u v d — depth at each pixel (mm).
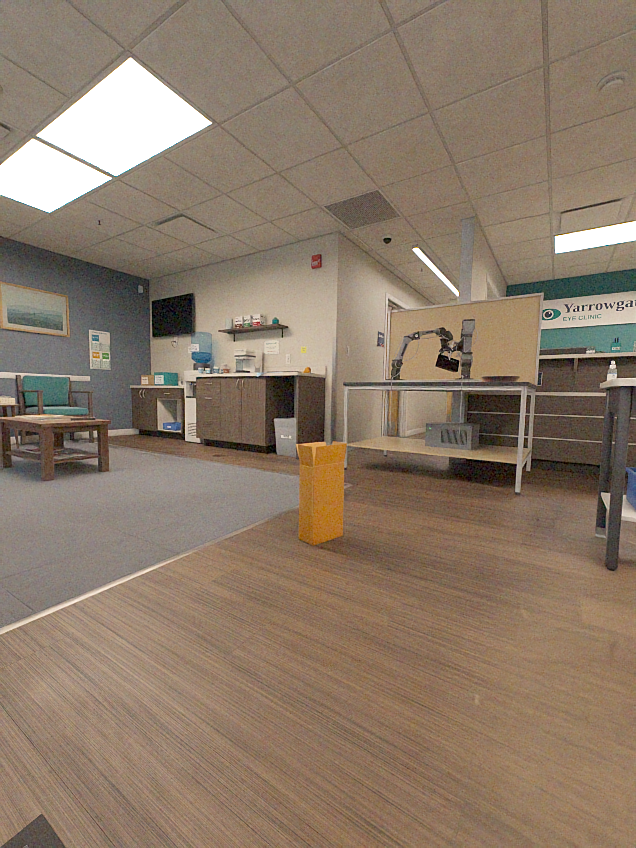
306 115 2349
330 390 4162
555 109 2273
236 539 1710
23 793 628
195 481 2805
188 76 2083
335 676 892
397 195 3257
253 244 4382
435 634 1056
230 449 4419
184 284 5403
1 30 1852
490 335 3496
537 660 962
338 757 695
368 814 604
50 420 2954
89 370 5196
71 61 2010
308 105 2273
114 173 3024
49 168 2981
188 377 4881
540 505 2350
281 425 4018
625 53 1908
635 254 4504
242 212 3614
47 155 2817
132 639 1012
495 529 1905
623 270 5042
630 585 1362
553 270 5111
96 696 824
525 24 1766
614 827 596
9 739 723
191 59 1978
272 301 4538
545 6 1692
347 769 674
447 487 2766
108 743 716
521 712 803
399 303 5562
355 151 2683
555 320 5467
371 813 605
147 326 5878
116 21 1789
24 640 1004
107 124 2474
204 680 873
